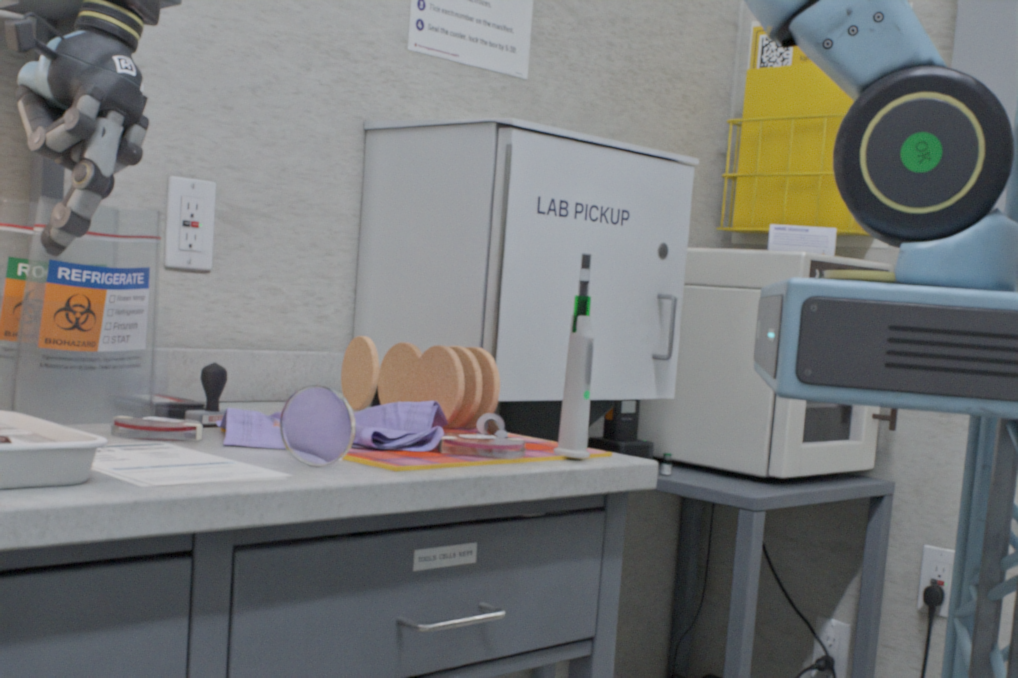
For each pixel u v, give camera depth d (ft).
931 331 2.637
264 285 5.626
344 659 3.743
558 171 5.453
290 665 3.601
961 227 3.127
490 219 5.343
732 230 7.715
